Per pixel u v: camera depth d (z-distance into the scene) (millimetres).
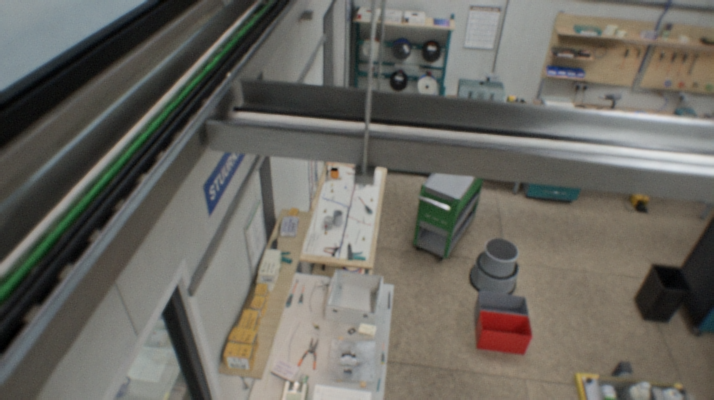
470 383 3523
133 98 1002
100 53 1032
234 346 1935
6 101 813
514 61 5076
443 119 1032
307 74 3108
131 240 688
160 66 1083
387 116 1042
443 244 4584
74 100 936
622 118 973
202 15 1456
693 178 814
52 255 662
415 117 1038
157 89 1096
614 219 5070
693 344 3833
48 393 945
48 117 881
